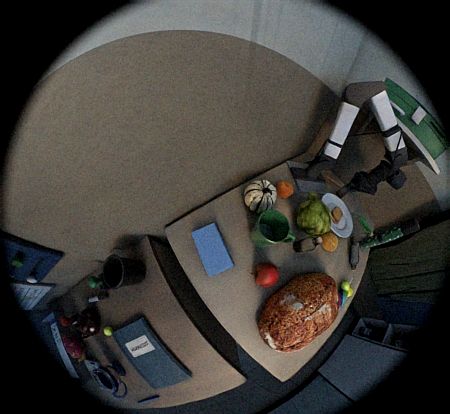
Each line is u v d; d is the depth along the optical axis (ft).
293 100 0.678
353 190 1.076
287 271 0.888
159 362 0.373
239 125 0.686
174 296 0.749
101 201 0.440
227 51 0.232
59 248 0.282
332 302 0.510
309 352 0.463
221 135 0.682
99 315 0.476
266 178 1.387
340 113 0.584
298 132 1.192
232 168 1.064
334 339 1.618
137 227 0.822
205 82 0.342
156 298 0.715
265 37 0.181
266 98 0.573
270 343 0.468
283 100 0.643
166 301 0.717
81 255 0.483
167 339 0.543
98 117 0.191
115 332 0.418
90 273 0.669
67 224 0.300
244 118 0.653
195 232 0.925
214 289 0.807
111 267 0.589
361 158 1.092
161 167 0.601
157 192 0.723
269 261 0.932
